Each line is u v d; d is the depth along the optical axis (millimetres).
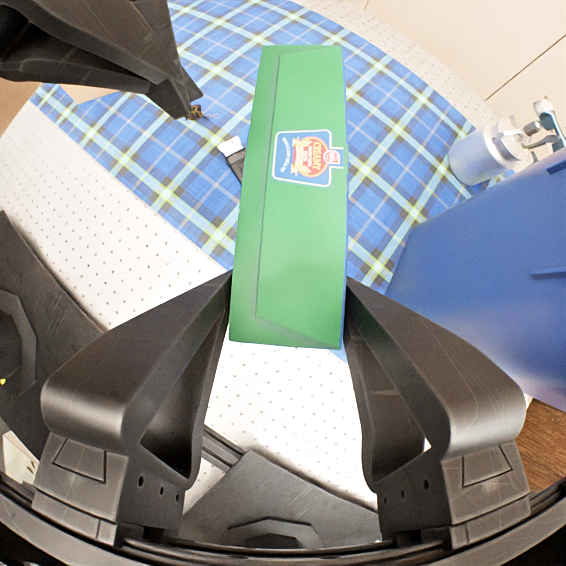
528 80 398
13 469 872
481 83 524
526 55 344
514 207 199
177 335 58
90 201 426
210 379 83
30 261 370
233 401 436
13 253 366
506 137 325
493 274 202
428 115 478
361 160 463
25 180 414
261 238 90
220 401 435
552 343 124
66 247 421
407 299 361
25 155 414
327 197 89
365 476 70
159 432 68
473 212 274
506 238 199
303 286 87
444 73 490
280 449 439
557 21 196
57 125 421
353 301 85
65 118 422
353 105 466
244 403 437
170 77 66
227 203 444
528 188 183
